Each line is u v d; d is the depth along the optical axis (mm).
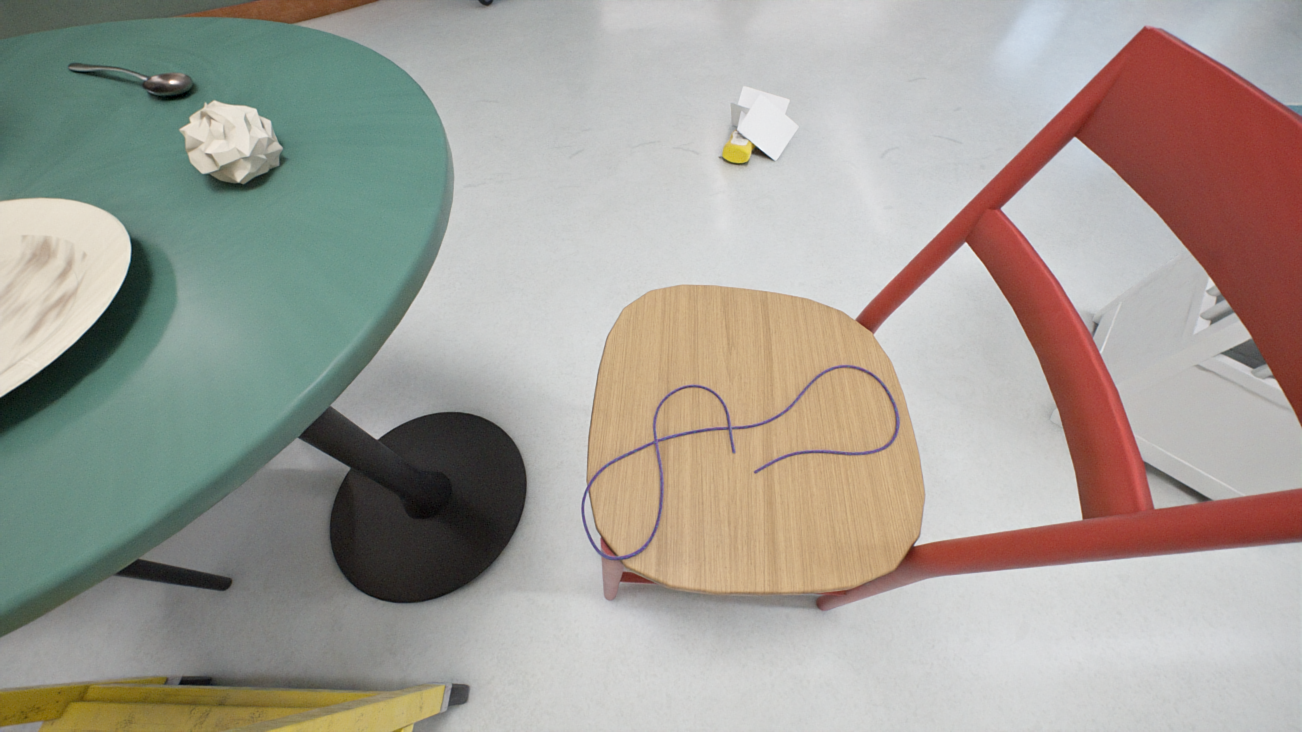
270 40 428
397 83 392
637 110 1704
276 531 897
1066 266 1316
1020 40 2057
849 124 1680
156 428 223
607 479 502
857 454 520
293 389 235
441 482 897
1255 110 284
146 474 211
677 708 761
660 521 480
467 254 1300
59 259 271
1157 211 338
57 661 780
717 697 770
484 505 905
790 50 1970
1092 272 1306
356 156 338
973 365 1131
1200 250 312
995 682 788
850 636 820
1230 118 295
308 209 307
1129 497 305
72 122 354
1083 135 383
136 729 565
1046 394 1091
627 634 816
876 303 596
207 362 243
